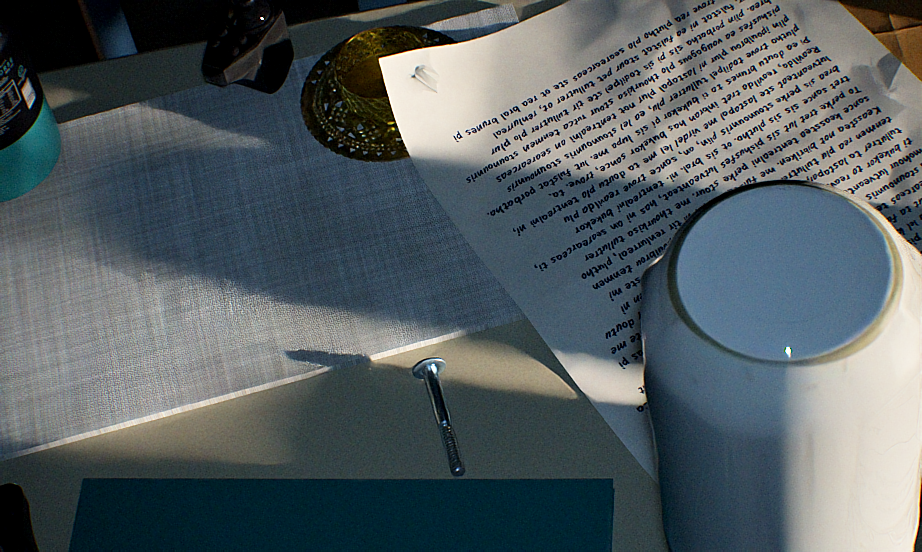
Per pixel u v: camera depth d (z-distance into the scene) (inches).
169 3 84.20
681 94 39.12
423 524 34.37
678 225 37.39
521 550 33.87
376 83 39.99
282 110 40.13
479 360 36.48
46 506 35.82
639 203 37.80
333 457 35.70
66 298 38.16
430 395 35.84
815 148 38.02
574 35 40.39
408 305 37.14
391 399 36.24
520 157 38.73
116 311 37.85
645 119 38.88
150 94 41.01
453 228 38.00
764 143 38.22
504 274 37.25
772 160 37.98
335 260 37.91
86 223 39.12
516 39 40.40
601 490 34.33
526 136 39.00
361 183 38.86
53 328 37.81
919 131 37.96
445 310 36.99
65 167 39.99
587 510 34.15
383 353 36.67
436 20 41.21
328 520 34.62
